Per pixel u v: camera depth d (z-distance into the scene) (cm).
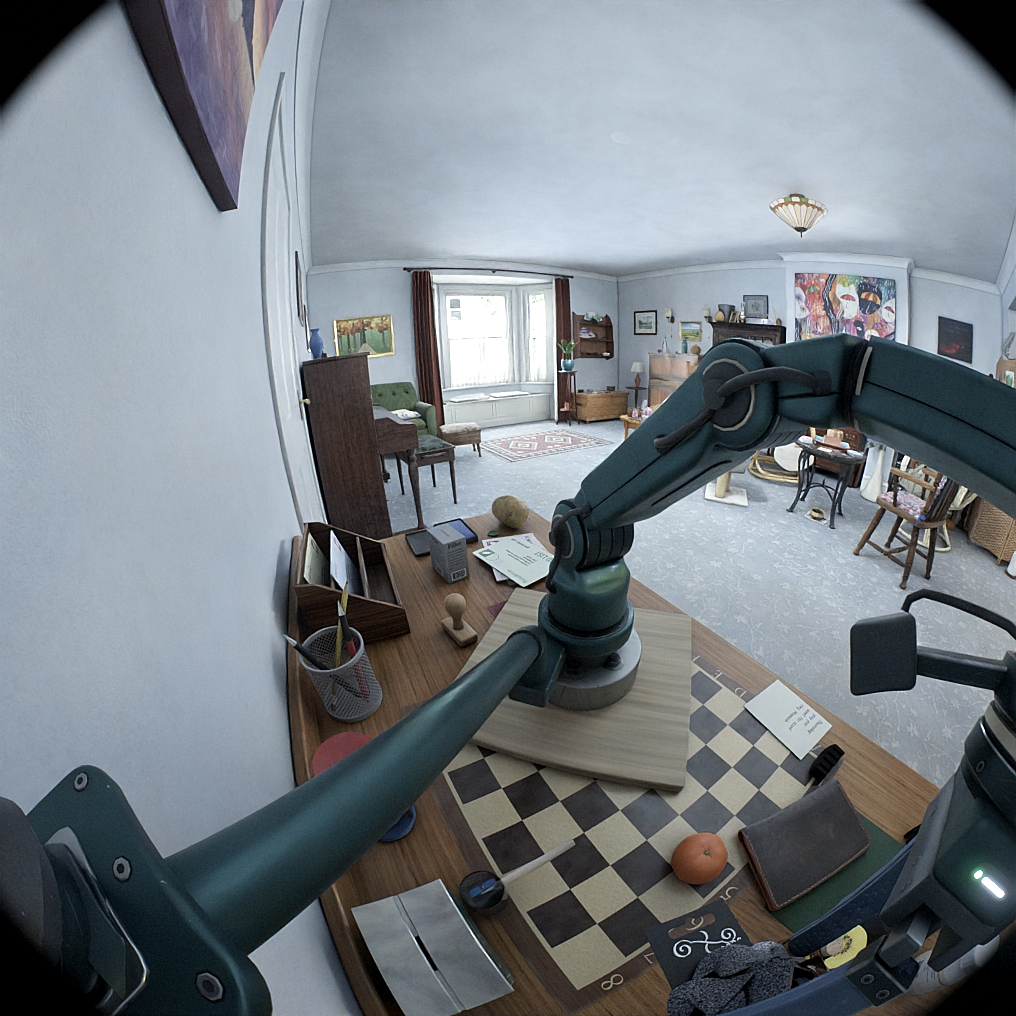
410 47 64.0
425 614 60.2
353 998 8.2
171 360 21.0
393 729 11.4
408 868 23.4
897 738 72.4
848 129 63.4
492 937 17.4
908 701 83.7
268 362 72.9
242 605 31.6
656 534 237.8
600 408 588.1
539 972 14.0
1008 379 103.4
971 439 6.2
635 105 107.9
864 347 10.3
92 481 10.5
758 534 228.5
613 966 13.8
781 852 19.1
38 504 6.3
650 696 40.7
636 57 70.1
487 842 26.6
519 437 507.4
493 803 30.7
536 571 69.1
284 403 104.0
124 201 8.6
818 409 12.1
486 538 84.6
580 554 35.0
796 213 159.1
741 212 218.9
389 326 443.4
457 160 175.3
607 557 36.2
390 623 53.6
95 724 6.6
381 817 7.5
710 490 300.8
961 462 6.9
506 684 19.8
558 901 20.5
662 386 514.7
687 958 7.9
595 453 423.0
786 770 28.3
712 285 423.1
